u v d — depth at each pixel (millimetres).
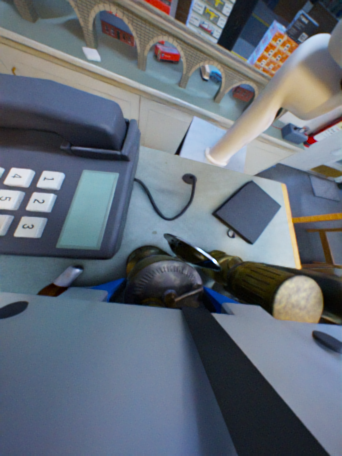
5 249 87
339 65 195
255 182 262
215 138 527
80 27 610
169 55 719
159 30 534
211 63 623
